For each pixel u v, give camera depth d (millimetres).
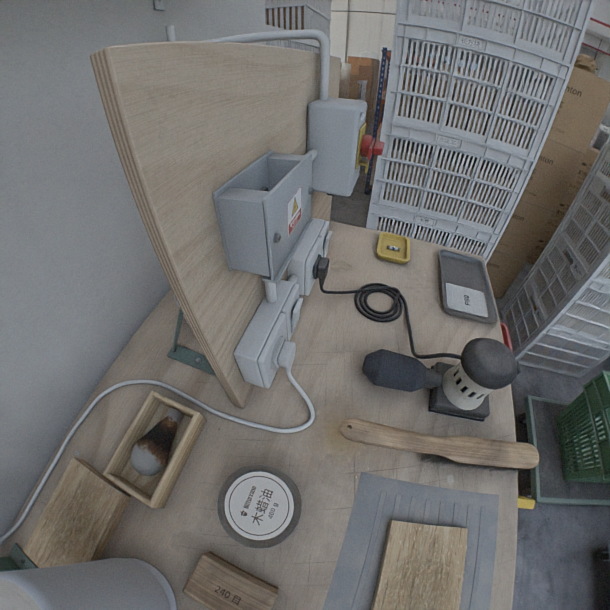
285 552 277
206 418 408
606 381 654
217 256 249
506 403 414
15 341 278
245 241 241
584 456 660
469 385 355
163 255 187
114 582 162
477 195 898
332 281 629
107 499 283
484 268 647
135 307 536
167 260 190
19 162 229
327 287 616
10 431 268
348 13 4484
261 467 301
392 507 313
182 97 142
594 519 688
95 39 248
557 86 515
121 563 206
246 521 255
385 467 358
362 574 251
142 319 565
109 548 250
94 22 231
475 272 659
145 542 267
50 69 213
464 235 1033
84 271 389
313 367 479
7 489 249
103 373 469
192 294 224
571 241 963
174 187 167
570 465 718
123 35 285
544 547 673
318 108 357
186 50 127
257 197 212
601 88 637
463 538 263
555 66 478
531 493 743
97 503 276
